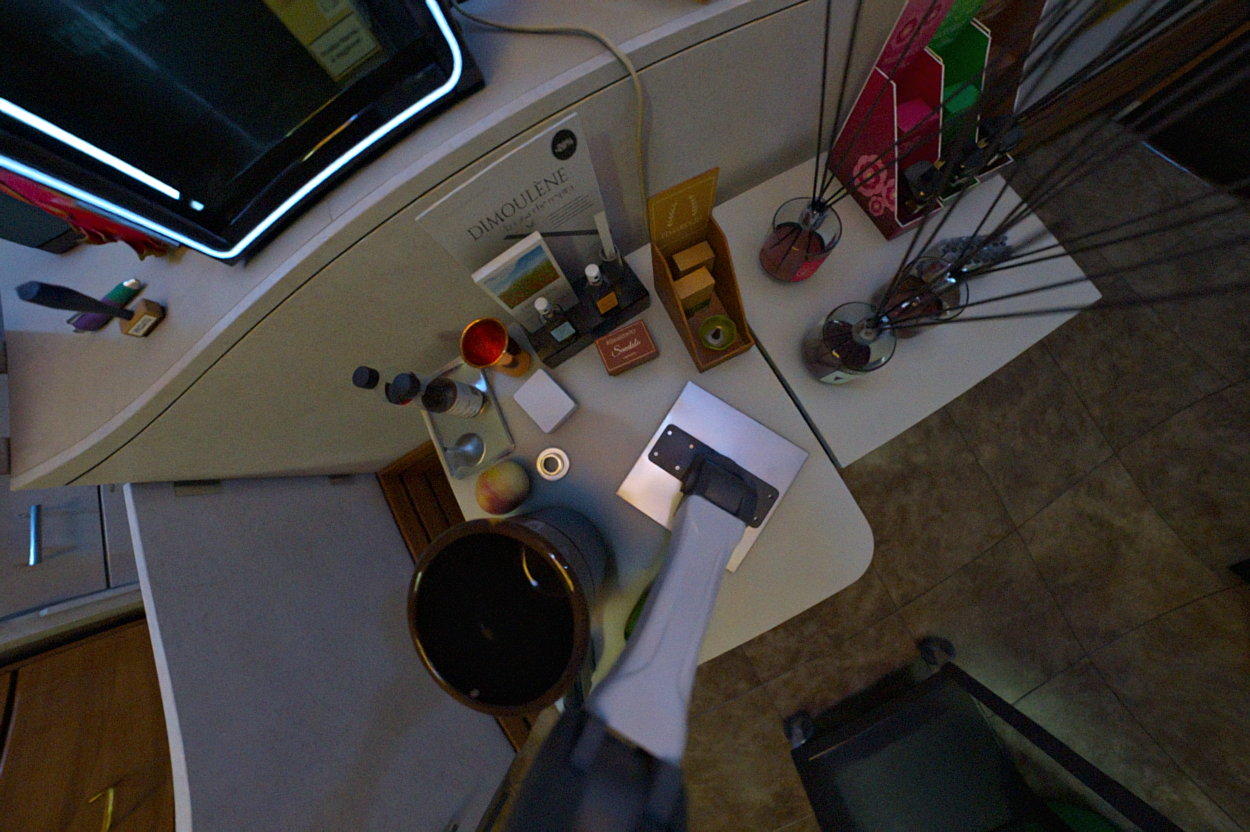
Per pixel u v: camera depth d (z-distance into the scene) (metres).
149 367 0.311
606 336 0.468
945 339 0.443
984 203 0.461
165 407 0.323
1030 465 1.039
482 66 0.297
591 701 0.184
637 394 0.491
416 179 0.289
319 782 0.393
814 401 0.457
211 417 0.381
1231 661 0.868
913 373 0.443
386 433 0.716
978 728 0.788
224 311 0.300
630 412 0.489
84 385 0.326
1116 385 1.023
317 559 0.610
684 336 0.465
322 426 0.556
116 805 0.641
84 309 0.271
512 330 0.533
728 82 0.350
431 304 0.450
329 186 0.301
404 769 0.504
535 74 0.284
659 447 0.456
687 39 0.284
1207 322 1.007
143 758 0.677
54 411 0.326
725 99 0.372
